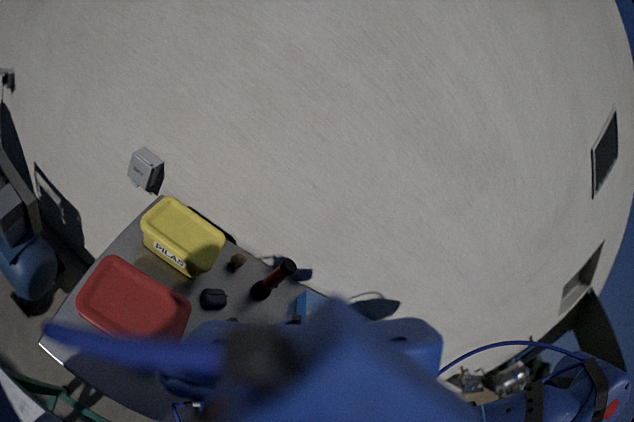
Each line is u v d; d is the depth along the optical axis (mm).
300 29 373
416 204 589
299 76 429
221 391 60
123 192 590
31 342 333
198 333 144
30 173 532
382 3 329
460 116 449
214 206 610
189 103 456
